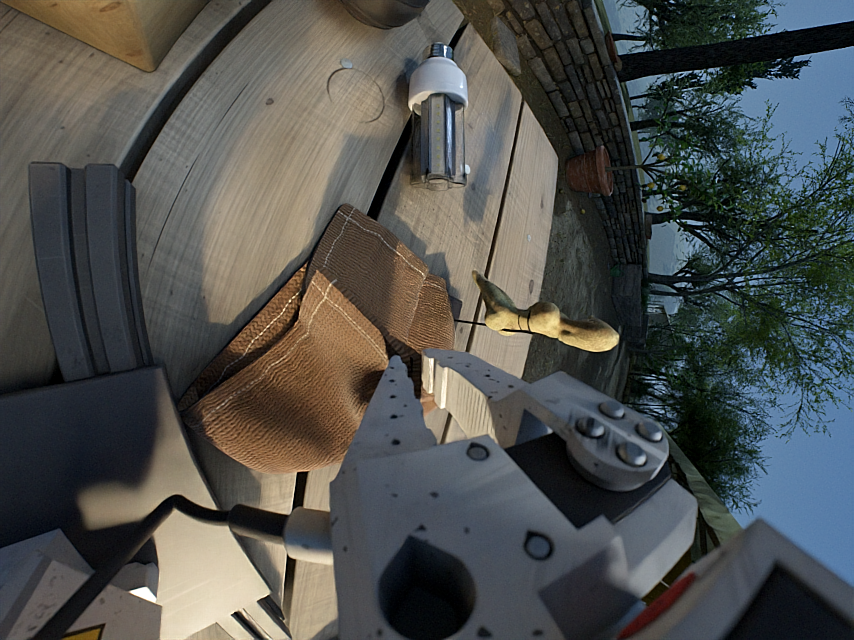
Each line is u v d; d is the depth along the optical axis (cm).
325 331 12.4
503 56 138.2
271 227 12.8
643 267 466.5
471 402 8.2
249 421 10.9
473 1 117.8
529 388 6.0
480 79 23.8
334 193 15.2
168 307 9.3
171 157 8.2
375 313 16.7
